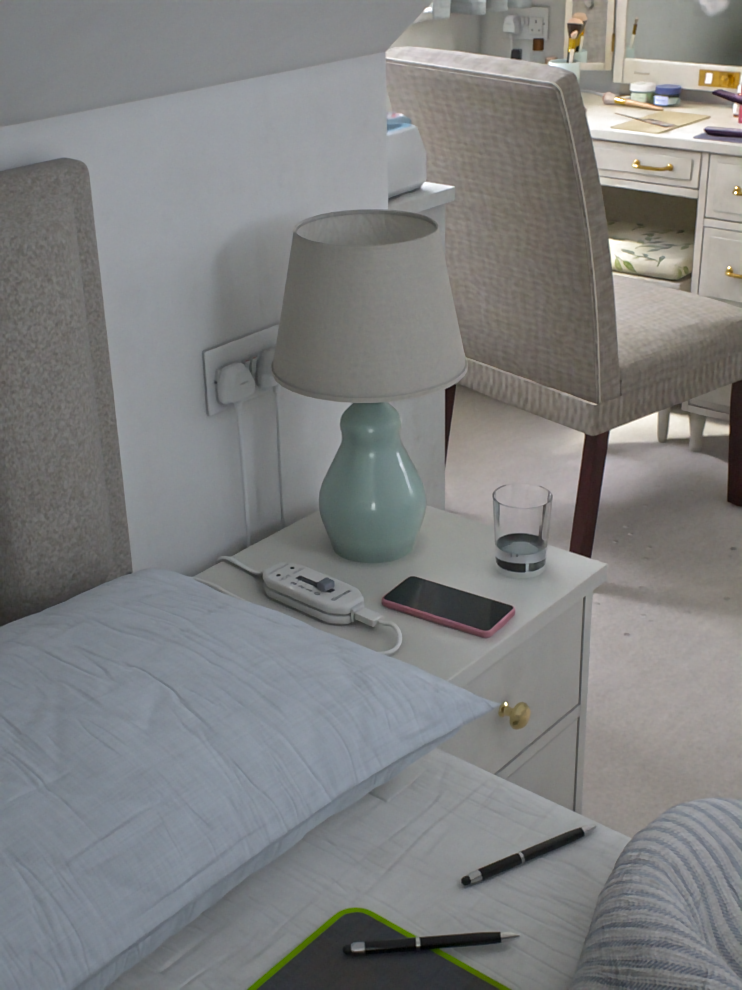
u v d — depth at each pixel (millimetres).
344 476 1742
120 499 1604
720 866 1072
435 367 1633
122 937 998
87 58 1389
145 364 1663
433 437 2558
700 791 2238
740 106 3252
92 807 1043
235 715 1148
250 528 1892
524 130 2492
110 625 1257
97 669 1183
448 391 3069
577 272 2591
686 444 3493
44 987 951
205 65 1567
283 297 1680
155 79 1526
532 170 2540
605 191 3793
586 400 2720
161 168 1605
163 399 1702
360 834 1232
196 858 1050
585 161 2454
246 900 1160
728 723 2405
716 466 3369
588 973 962
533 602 1675
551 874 1180
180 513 1777
